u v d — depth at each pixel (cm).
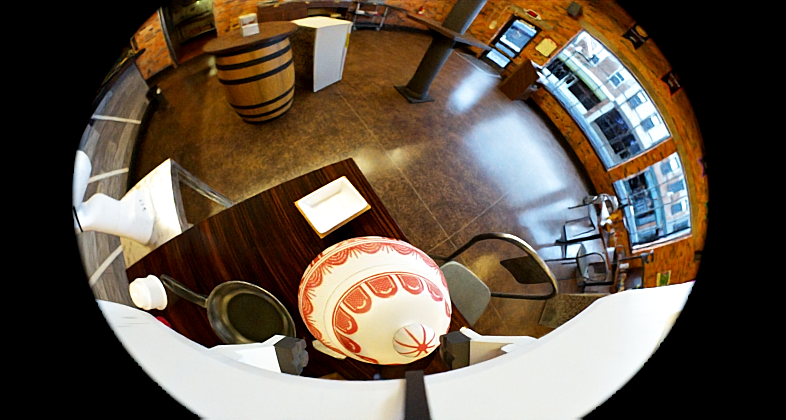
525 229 176.2
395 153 161.8
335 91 173.9
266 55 74.3
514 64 322.5
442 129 192.8
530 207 192.0
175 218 29.8
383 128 169.5
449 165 174.5
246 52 62.6
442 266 70.0
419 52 283.0
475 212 162.8
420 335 8.4
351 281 13.6
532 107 352.1
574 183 275.4
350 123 161.5
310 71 137.4
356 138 156.8
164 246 22.2
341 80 184.1
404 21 320.3
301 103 156.2
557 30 158.5
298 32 95.2
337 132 154.0
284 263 32.5
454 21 95.5
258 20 152.5
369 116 171.0
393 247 19.2
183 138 104.9
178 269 22.2
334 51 130.9
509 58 327.6
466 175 176.4
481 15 267.9
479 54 379.0
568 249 194.8
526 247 44.3
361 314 10.5
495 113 253.0
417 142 174.2
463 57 351.3
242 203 33.9
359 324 10.0
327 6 177.4
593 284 162.3
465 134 201.9
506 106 284.4
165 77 107.1
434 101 212.2
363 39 256.1
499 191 183.1
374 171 149.4
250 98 98.7
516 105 309.2
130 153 60.6
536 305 144.7
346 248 18.7
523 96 306.4
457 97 235.1
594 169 289.3
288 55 91.1
